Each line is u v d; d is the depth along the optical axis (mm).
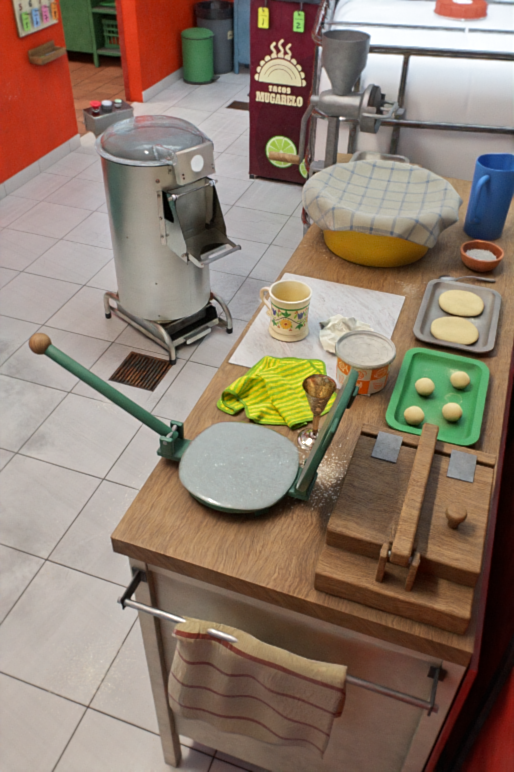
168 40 5313
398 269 1718
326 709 1034
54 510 2207
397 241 1658
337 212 1628
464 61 2177
